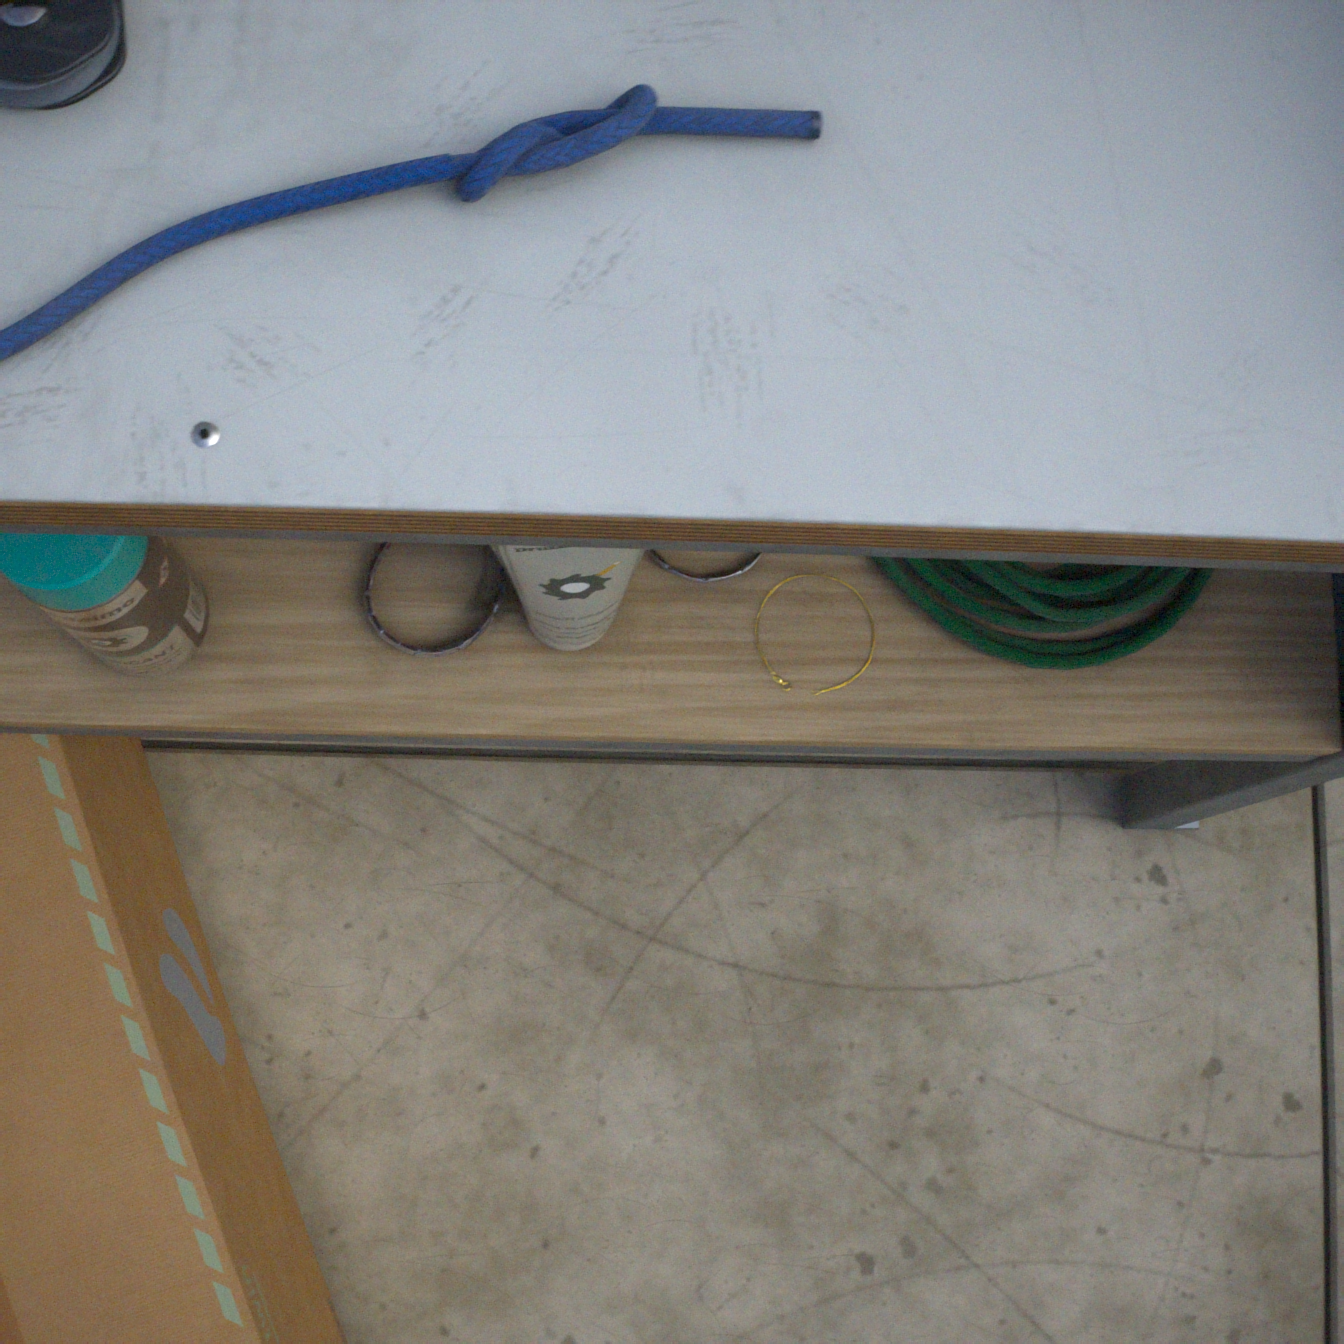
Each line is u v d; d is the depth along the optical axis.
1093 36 0.545
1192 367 0.526
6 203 0.509
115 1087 0.987
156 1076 0.990
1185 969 1.349
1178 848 1.367
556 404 0.509
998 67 0.540
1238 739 0.972
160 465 0.497
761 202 0.526
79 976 0.998
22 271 0.505
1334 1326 1.306
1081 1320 1.292
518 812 1.335
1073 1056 1.330
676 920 1.328
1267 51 0.549
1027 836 1.360
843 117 0.533
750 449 0.510
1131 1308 1.296
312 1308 1.166
